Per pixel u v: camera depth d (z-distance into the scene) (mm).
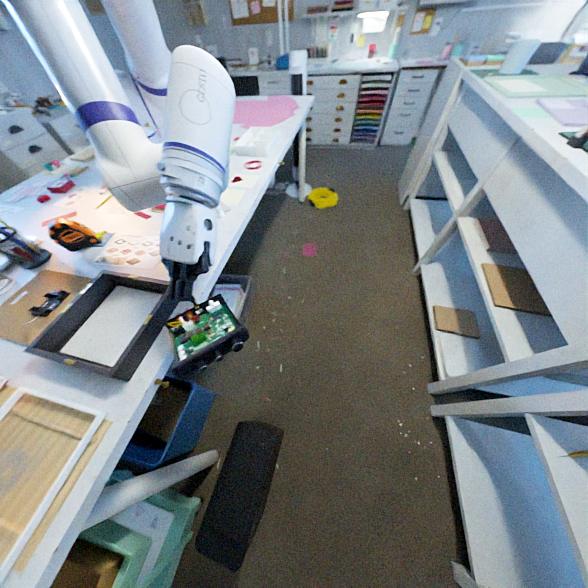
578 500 472
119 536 515
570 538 448
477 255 908
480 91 998
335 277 1512
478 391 1040
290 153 2766
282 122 1168
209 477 910
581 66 995
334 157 2623
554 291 565
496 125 902
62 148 1780
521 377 630
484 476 775
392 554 757
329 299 1406
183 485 900
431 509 816
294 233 1821
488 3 1916
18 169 1522
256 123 1170
